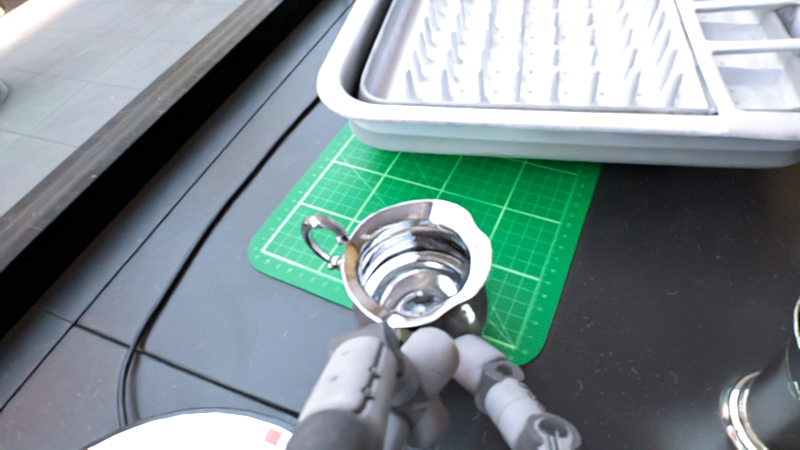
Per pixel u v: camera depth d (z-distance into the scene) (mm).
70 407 278
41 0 2244
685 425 232
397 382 141
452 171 363
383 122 302
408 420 160
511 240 314
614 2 393
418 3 467
